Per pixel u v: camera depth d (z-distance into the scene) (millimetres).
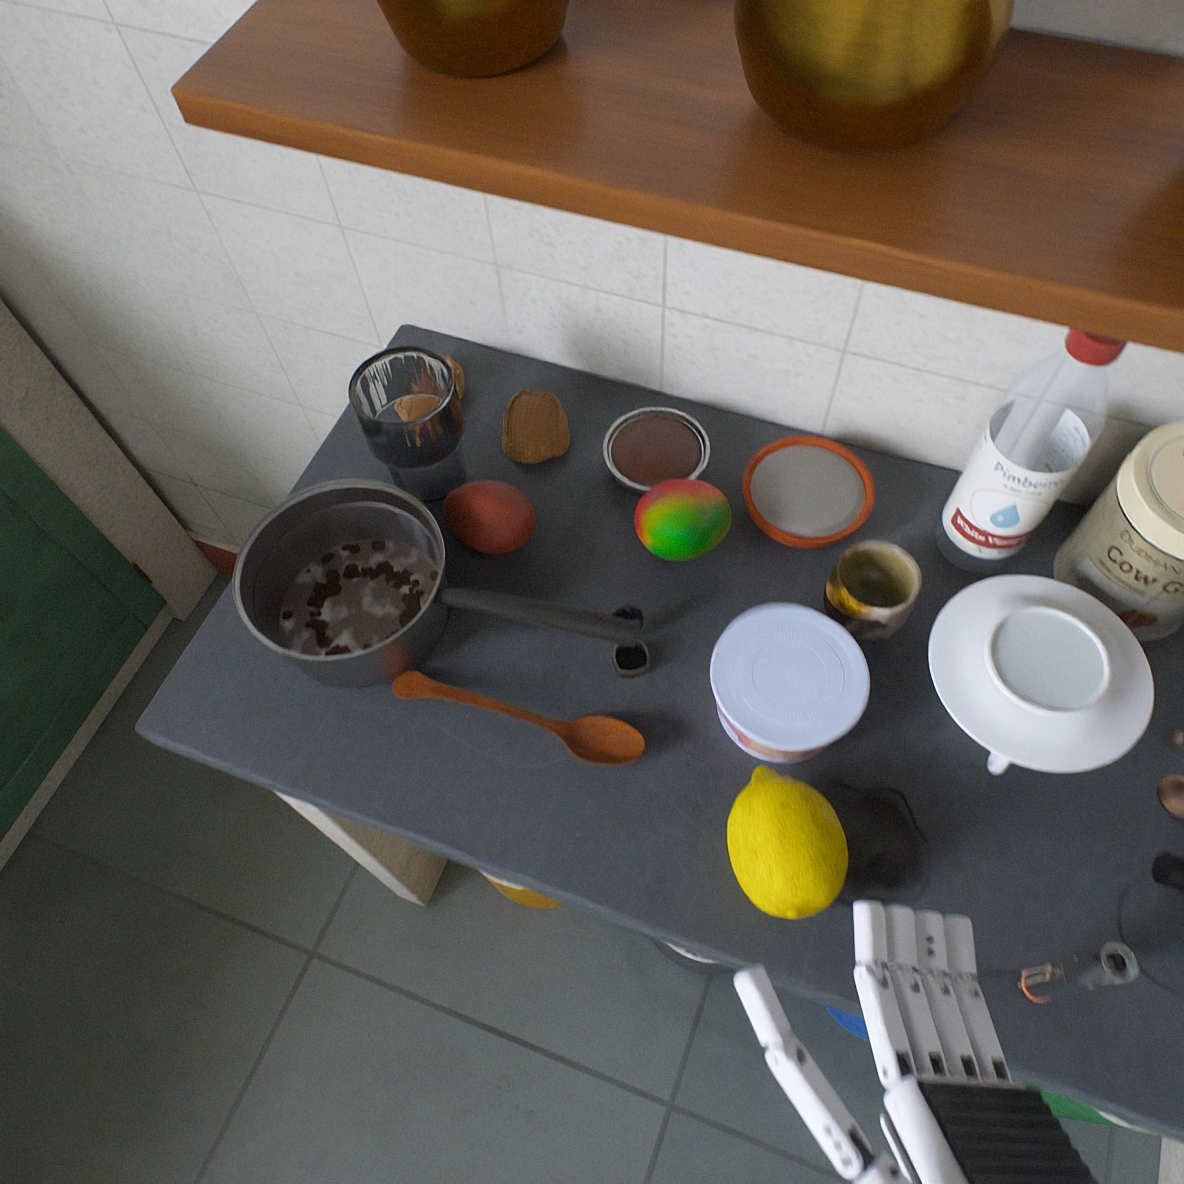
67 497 1294
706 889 626
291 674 713
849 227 417
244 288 944
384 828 660
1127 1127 1058
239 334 1021
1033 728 610
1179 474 618
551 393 821
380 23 507
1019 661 626
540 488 792
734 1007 1318
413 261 818
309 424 1136
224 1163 1243
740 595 736
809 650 652
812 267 433
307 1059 1301
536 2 442
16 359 1163
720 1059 1286
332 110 471
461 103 470
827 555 751
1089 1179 400
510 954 1362
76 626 1394
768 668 646
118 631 1476
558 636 722
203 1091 1285
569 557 758
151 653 1622
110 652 1473
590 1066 1287
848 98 393
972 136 446
